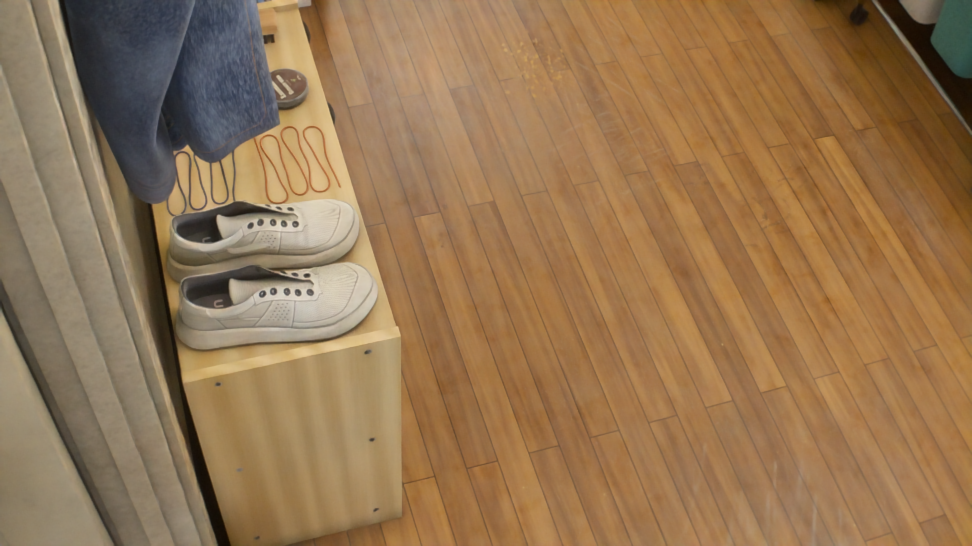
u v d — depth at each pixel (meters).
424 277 2.300
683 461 2.089
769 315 2.294
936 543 2.013
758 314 2.294
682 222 2.424
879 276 2.370
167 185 1.282
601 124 2.578
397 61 2.660
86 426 1.301
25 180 0.969
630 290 2.311
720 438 2.121
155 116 1.156
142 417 1.320
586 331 2.246
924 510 2.052
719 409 2.158
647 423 2.132
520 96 2.615
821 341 2.264
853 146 2.590
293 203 1.633
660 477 2.067
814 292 2.335
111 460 1.372
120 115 1.161
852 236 2.431
